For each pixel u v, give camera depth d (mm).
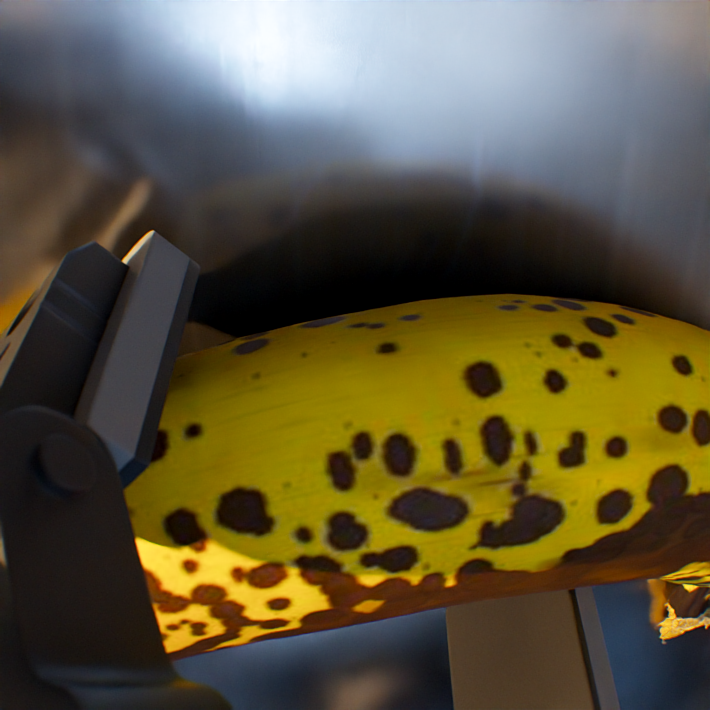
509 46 109
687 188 126
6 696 56
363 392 94
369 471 93
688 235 131
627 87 116
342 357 97
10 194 105
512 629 127
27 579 59
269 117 108
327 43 104
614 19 110
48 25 96
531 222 124
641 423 99
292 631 104
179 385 99
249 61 103
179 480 94
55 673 56
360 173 114
